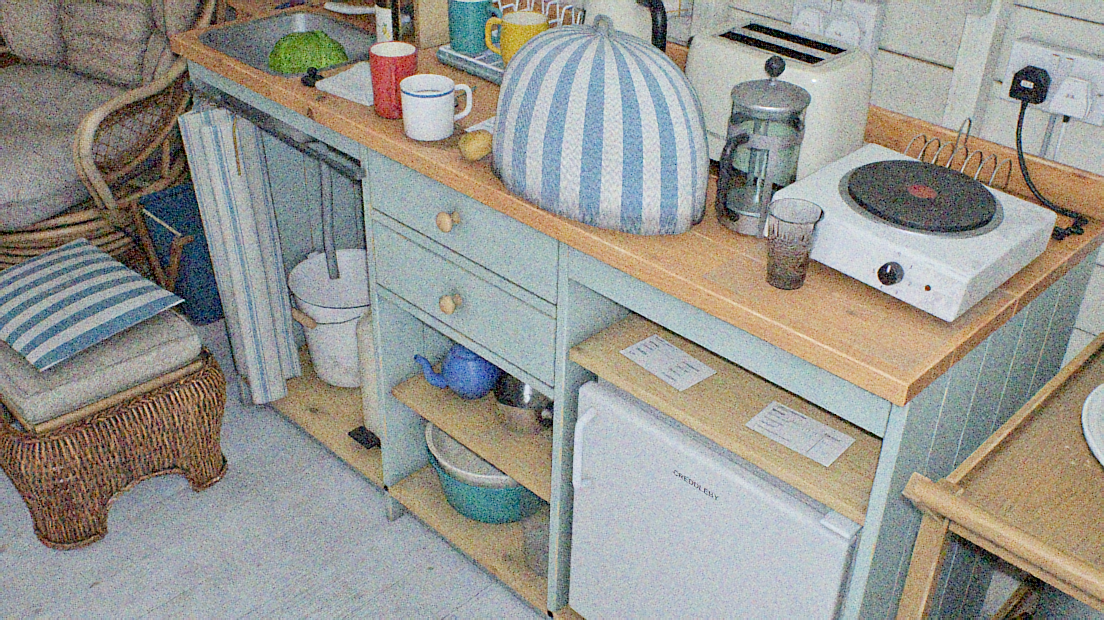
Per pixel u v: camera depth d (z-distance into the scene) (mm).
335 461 2424
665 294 1457
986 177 1642
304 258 2529
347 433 2356
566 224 1507
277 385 2384
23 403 1995
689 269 1409
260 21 2188
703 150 1463
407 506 2190
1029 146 1643
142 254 2961
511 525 2132
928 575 1251
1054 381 1379
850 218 1367
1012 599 1734
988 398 1471
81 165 2526
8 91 2936
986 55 1592
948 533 1227
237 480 2364
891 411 1268
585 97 1441
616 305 1707
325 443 2347
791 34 1615
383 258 1914
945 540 1230
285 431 2508
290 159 2393
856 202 1398
